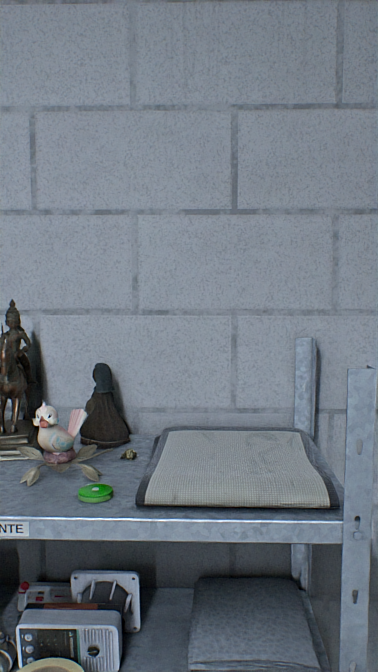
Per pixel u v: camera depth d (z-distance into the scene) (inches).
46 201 43.00
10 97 42.33
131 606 39.10
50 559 45.82
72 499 30.71
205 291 43.29
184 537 28.19
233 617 36.45
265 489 29.41
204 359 43.81
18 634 34.86
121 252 43.20
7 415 44.75
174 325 43.62
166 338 43.74
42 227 43.20
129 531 28.25
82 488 31.25
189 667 32.34
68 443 34.31
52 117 42.37
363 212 42.33
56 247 43.32
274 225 42.63
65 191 42.88
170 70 41.77
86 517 28.34
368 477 27.45
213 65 41.63
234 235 42.80
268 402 43.98
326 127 41.81
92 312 43.72
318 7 41.01
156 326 43.67
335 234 42.55
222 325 43.50
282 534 28.02
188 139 42.21
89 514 28.68
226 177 42.40
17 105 42.37
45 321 43.91
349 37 41.14
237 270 43.05
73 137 42.47
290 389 43.82
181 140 42.24
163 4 41.33
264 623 35.67
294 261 42.85
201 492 29.29
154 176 42.56
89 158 42.58
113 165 42.58
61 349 44.09
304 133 41.90
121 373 44.12
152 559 45.54
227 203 42.58
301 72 41.49
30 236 43.30
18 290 43.74
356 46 41.19
